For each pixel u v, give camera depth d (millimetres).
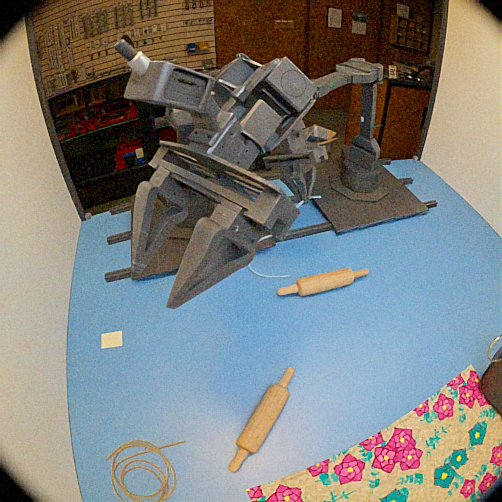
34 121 567
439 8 2800
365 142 853
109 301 695
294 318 669
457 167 1002
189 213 792
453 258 788
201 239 200
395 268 766
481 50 641
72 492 333
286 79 231
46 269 590
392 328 640
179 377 568
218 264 228
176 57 2833
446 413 475
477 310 654
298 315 674
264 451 464
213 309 687
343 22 3014
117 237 828
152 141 2138
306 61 3341
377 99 2391
